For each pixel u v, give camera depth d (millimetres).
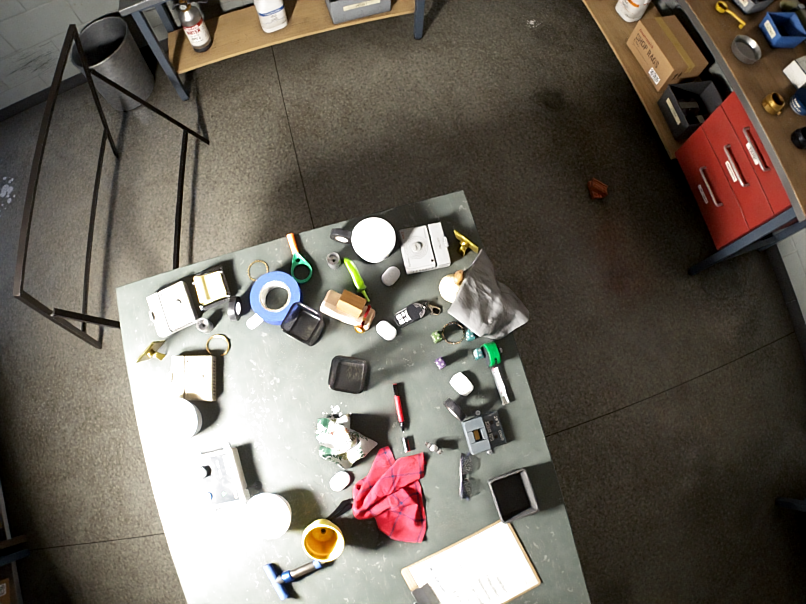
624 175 2443
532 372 2200
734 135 1715
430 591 1203
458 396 1342
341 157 2455
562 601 1197
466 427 1283
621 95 2569
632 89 2582
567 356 2217
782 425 2117
